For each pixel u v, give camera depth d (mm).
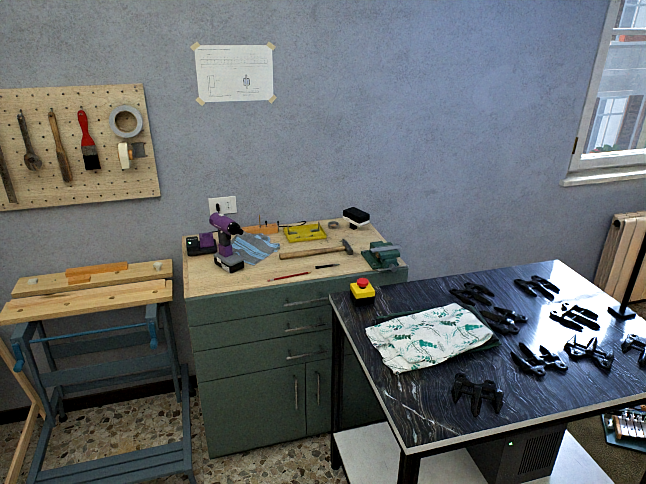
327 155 2144
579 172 2671
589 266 2931
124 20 1707
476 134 2307
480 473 1793
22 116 1703
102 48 1726
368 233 2136
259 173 2093
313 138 2091
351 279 1817
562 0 2128
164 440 2199
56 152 1782
